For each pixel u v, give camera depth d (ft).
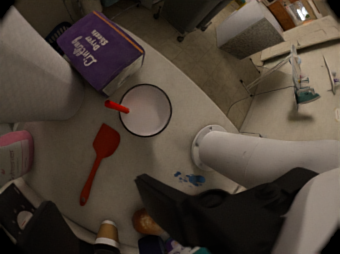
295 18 6.054
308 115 2.123
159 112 0.543
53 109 0.393
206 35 4.352
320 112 1.656
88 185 0.678
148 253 0.622
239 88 4.958
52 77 0.302
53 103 0.370
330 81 1.269
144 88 0.517
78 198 0.664
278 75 4.279
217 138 0.782
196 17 2.572
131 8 3.282
